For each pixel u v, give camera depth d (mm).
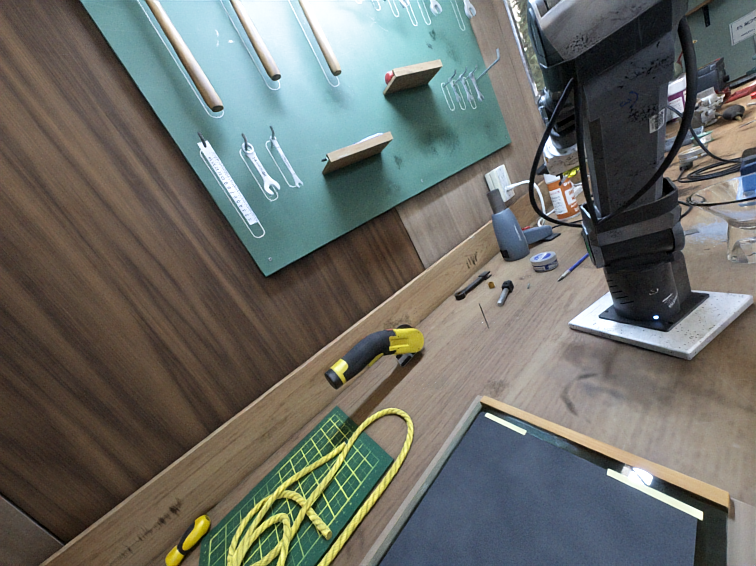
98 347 401
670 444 227
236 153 493
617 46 180
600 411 279
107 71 416
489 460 265
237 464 473
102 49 414
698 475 203
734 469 197
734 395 235
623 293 336
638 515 182
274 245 523
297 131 554
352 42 628
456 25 820
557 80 214
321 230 574
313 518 323
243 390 500
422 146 732
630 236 298
